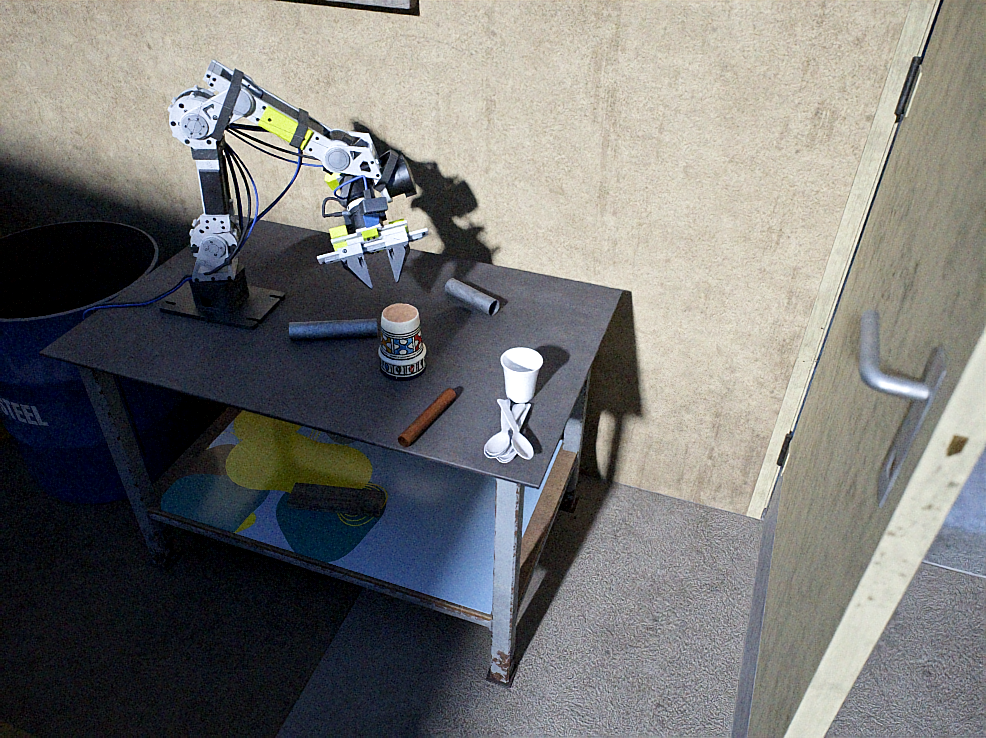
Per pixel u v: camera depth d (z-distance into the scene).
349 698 1.546
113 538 1.855
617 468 2.004
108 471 1.883
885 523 0.734
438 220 1.752
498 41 1.473
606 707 1.541
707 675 1.599
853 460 0.970
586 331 1.489
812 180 1.425
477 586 1.521
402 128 1.649
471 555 1.581
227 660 1.607
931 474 0.674
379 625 1.679
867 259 1.295
